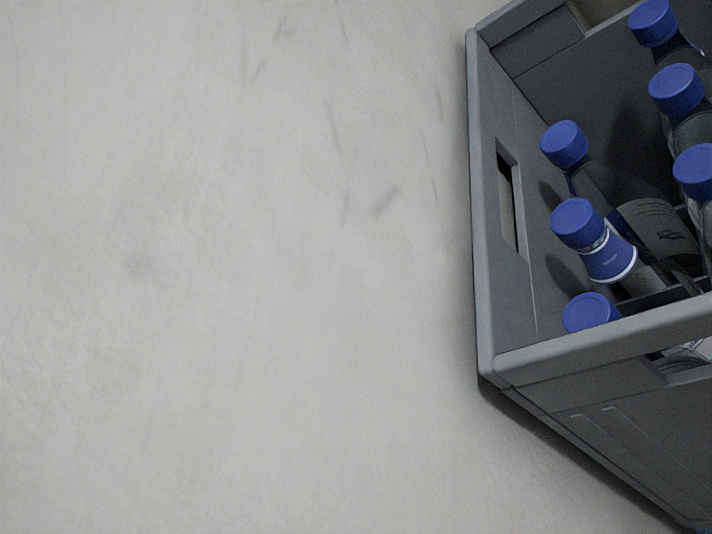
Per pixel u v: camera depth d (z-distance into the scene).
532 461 0.440
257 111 0.341
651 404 0.400
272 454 0.269
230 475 0.250
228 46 0.341
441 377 0.389
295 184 0.344
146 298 0.248
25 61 0.244
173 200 0.275
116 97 0.271
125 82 0.278
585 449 0.463
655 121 0.661
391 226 0.405
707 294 0.320
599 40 0.594
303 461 0.281
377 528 0.303
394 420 0.340
